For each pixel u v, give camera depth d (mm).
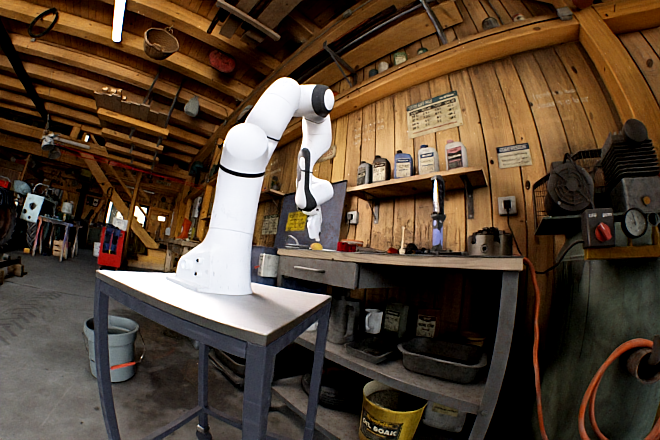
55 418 356
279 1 1553
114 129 2894
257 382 239
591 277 319
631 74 279
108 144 3355
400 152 1210
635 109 300
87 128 4368
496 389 362
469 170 848
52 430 300
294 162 2262
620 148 304
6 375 339
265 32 1889
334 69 1813
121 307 1908
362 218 1504
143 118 2654
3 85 1674
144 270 4682
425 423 679
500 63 903
